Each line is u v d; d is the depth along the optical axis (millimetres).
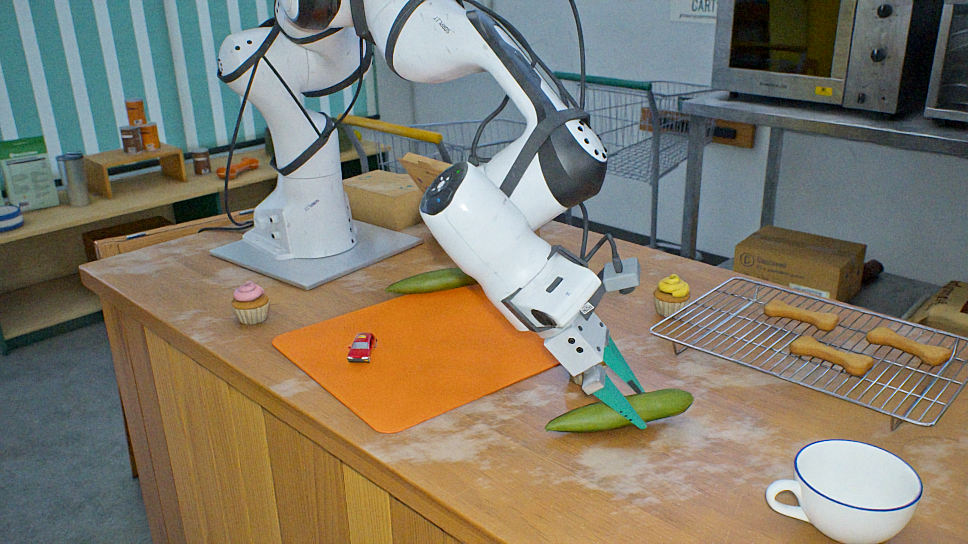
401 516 961
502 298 865
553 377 1073
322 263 1437
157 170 3798
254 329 1222
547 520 814
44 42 3331
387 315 1251
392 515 976
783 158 3297
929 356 1022
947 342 1140
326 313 1268
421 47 949
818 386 1039
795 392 1027
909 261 3063
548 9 3916
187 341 1210
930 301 2625
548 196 886
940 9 2431
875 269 3016
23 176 3212
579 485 864
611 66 3754
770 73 2608
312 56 1353
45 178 3265
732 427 958
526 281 851
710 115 2686
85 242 3535
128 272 1440
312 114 1413
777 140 3205
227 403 1232
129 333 1459
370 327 1214
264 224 1489
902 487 783
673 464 895
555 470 889
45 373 2973
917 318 2571
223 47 1327
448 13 946
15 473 2419
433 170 1407
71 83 3440
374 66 4506
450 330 1199
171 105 3762
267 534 1268
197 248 1543
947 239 2947
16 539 2153
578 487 861
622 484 864
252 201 4196
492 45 919
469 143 4566
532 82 901
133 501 2288
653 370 1085
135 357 1473
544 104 887
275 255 1455
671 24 3479
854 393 1022
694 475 876
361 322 1230
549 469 891
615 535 792
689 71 3482
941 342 1141
